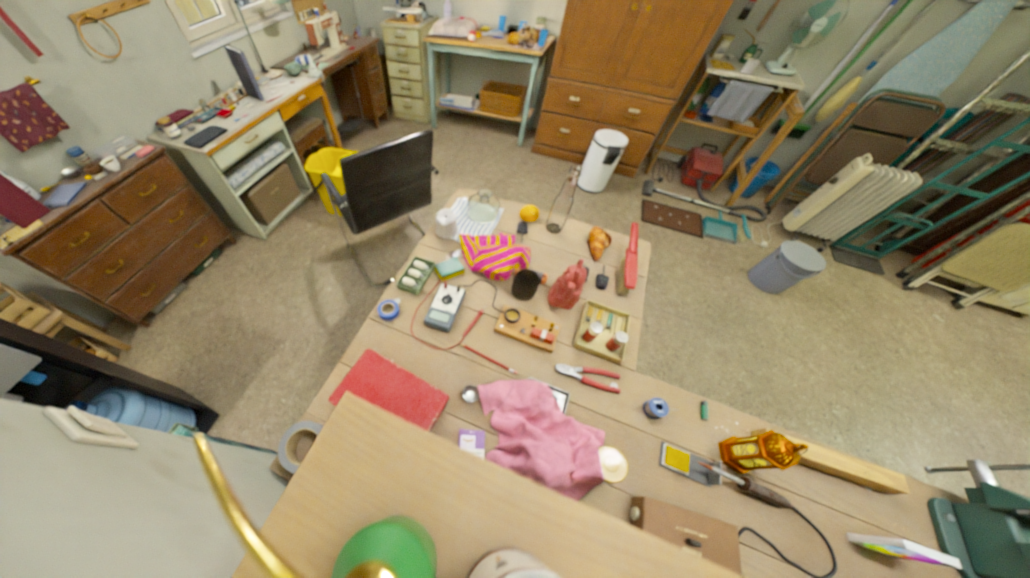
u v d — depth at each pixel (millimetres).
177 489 343
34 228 1268
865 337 1706
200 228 1981
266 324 1887
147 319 1941
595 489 613
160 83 1725
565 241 983
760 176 2230
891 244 1952
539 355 777
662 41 1797
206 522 311
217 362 1757
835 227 1939
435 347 795
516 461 583
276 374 1708
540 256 951
